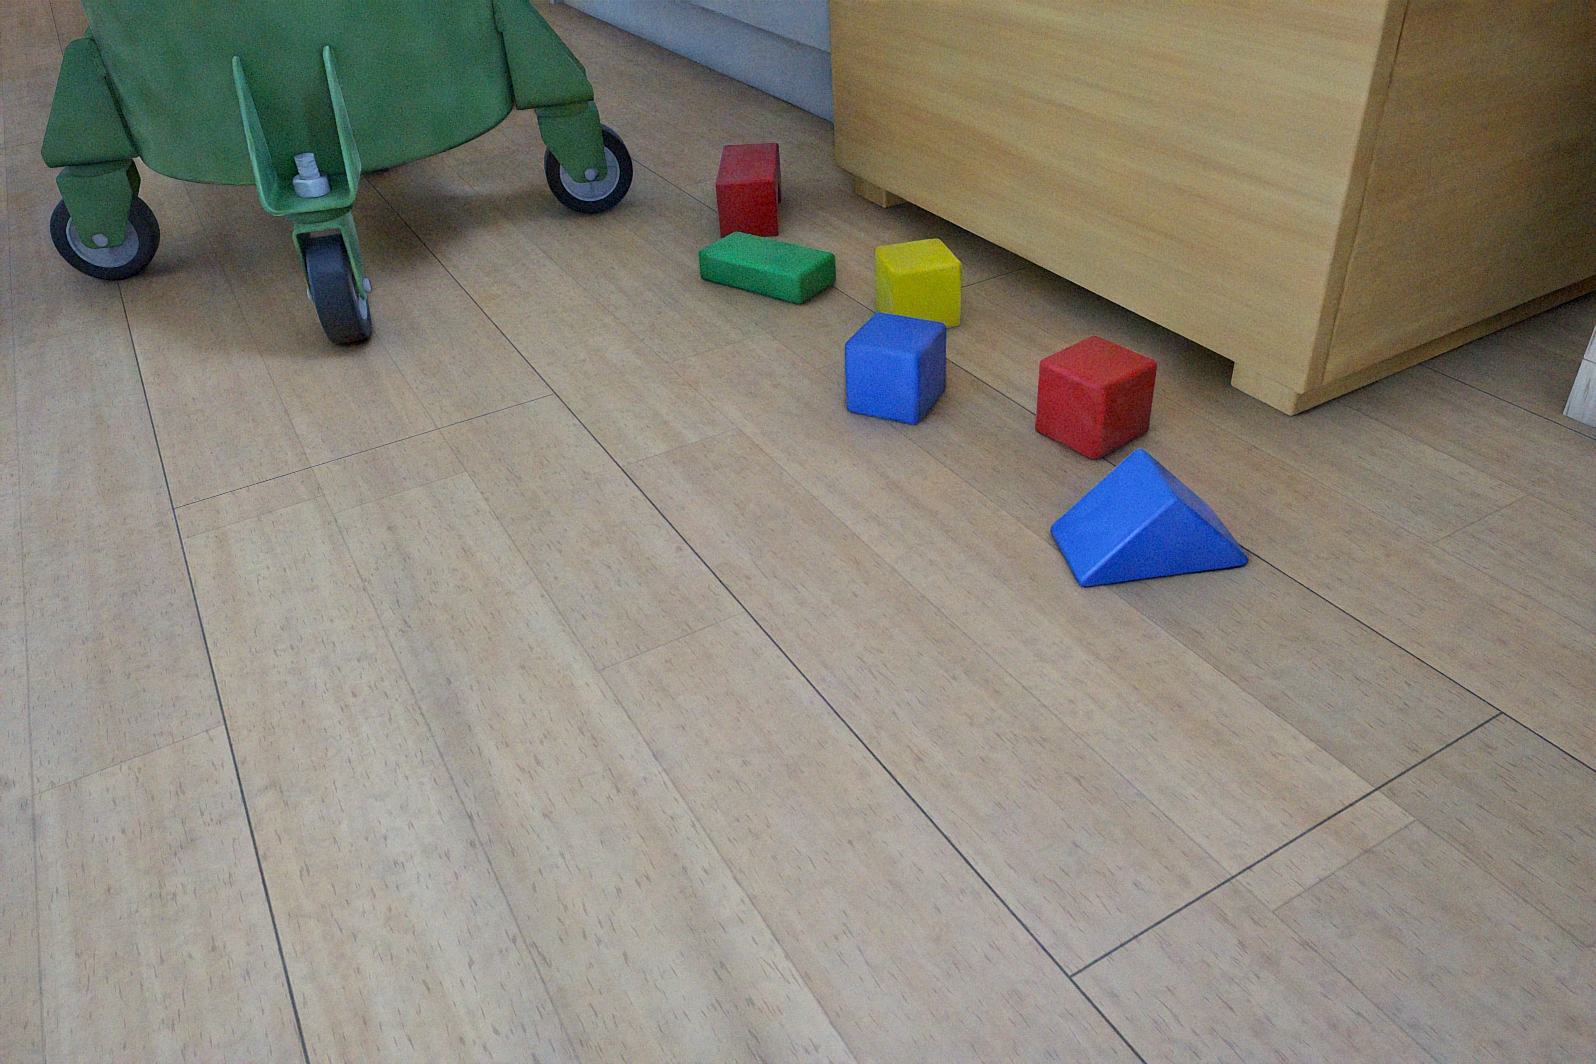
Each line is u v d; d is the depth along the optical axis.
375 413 0.627
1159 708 0.417
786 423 0.595
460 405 0.629
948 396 0.608
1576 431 0.549
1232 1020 0.319
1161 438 0.564
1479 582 0.464
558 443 0.591
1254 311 0.557
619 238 0.814
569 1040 0.325
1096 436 0.542
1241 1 0.507
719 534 0.519
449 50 0.705
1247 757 0.396
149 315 0.749
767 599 0.479
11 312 0.765
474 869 0.375
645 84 1.141
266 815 0.399
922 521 0.518
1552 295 0.644
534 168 0.949
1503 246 0.576
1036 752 0.403
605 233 0.823
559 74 0.782
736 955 0.344
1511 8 0.491
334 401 0.640
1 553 0.537
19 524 0.556
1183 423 0.574
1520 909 0.343
